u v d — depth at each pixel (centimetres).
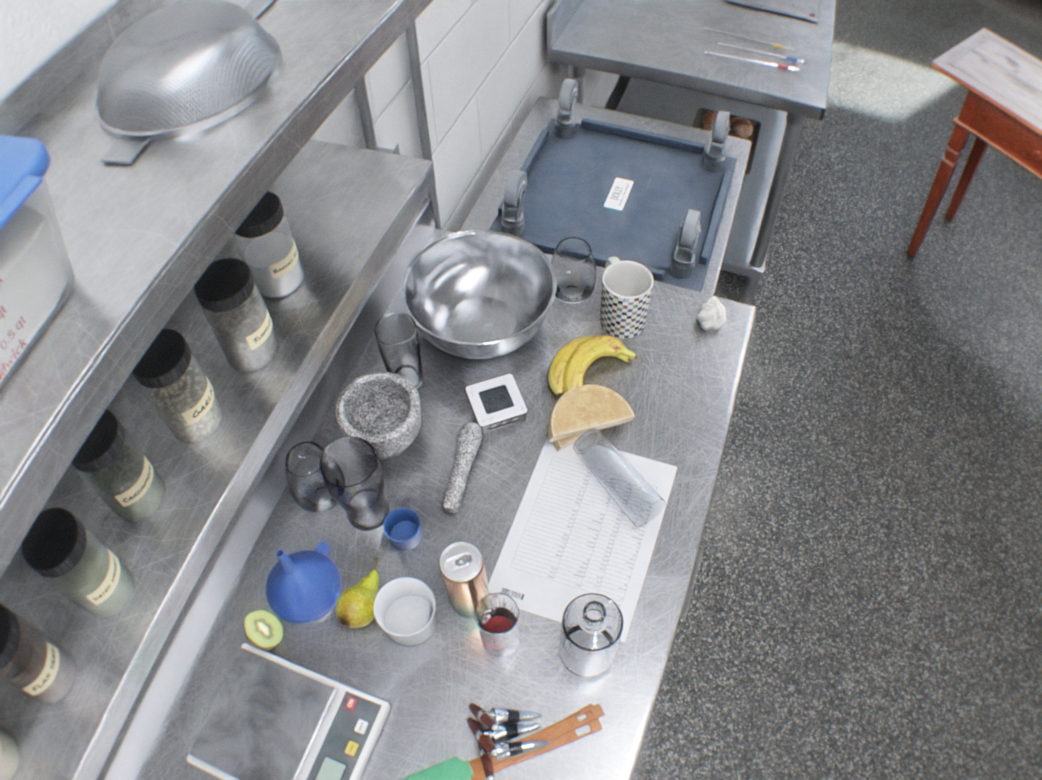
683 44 194.5
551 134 184.5
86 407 43.6
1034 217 286.4
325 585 111.1
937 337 250.5
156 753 99.1
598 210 168.8
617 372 134.6
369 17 64.0
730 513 216.6
